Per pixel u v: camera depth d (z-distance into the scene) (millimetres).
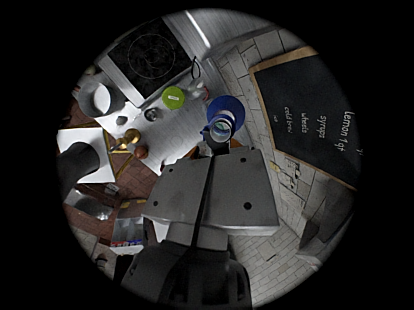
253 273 1088
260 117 442
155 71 372
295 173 462
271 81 253
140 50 309
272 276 949
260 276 1019
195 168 125
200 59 78
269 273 993
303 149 318
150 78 379
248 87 369
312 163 314
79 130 426
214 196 89
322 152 251
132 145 532
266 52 207
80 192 949
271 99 303
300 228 879
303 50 130
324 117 189
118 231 1207
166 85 426
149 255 50
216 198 87
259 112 424
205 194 88
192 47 70
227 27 53
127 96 380
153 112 468
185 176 122
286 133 348
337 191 237
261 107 391
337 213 205
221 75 443
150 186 1652
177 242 65
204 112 577
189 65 405
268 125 410
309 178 394
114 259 1643
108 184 1367
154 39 304
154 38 302
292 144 355
